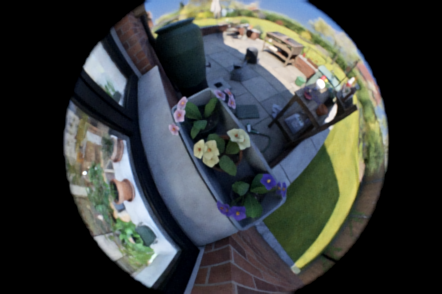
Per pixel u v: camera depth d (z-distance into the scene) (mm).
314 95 735
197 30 515
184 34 468
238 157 299
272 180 192
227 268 102
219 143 271
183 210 271
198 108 339
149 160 312
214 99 301
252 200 239
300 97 726
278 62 2075
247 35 2550
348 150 1504
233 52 2123
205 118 328
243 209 167
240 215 167
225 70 1860
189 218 264
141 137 362
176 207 273
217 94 230
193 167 310
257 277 94
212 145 206
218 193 253
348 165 1387
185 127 339
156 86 409
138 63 356
